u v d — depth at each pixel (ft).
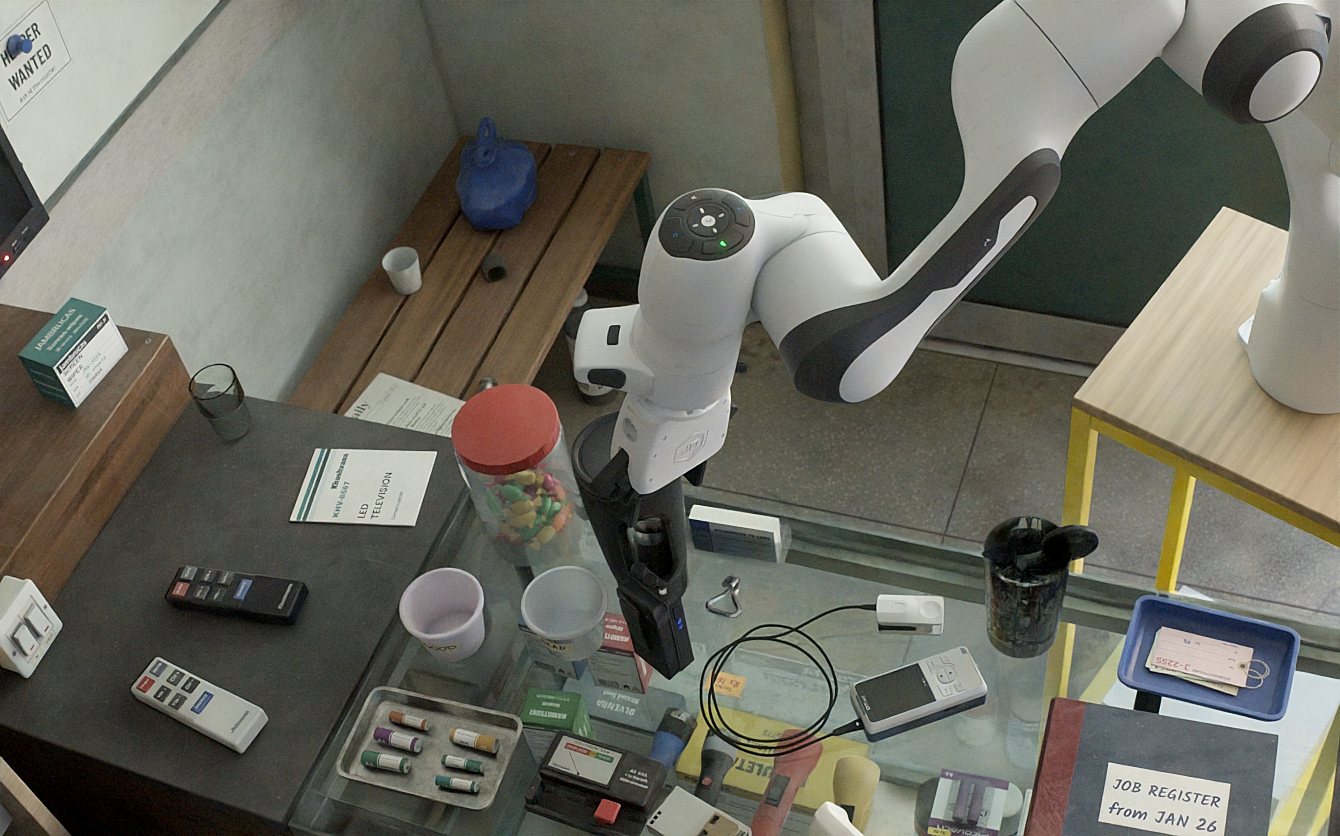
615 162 9.297
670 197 9.695
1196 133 7.969
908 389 9.675
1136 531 8.697
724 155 9.254
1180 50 3.827
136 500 5.989
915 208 9.163
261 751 5.145
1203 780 4.410
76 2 6.507
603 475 4.459
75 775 5.595
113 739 5.276
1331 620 8.087
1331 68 4.040
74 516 5.750
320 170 8.612
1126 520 8.757
